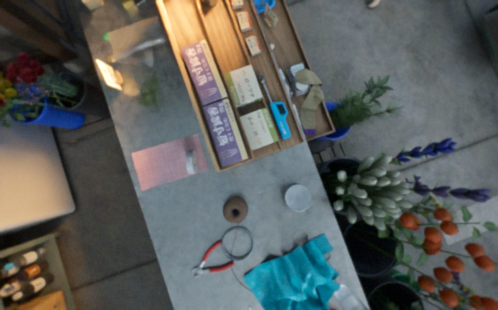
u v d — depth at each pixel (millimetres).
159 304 1473
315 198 673
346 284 658
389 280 782
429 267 1484
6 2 1041
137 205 1513
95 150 1537
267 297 649
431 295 1081
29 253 1307
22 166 1219
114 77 678
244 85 562
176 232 668
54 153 1458
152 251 1494
